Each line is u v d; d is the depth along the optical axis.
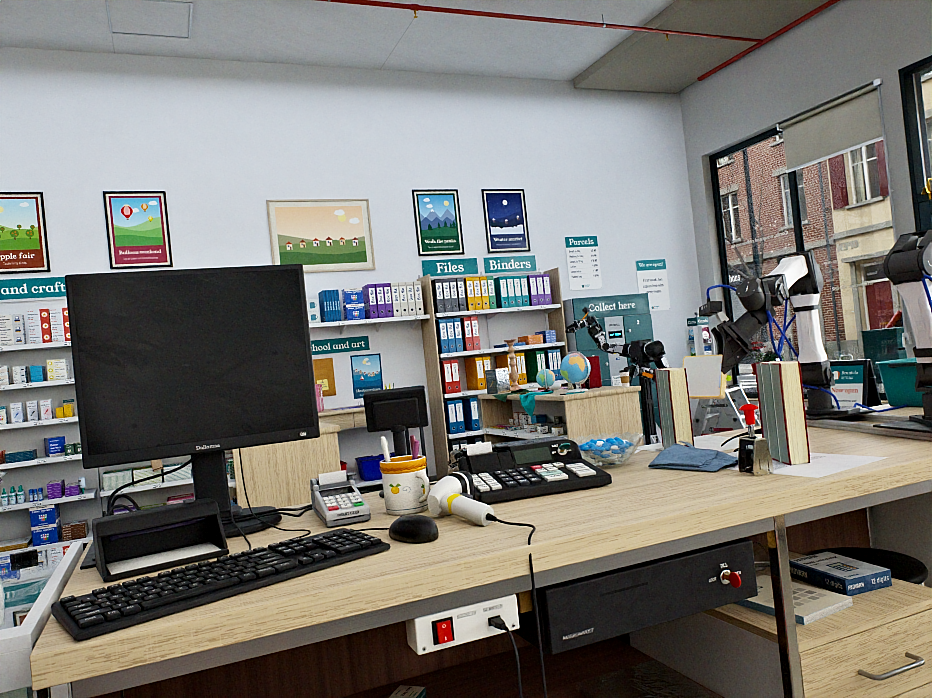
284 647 0.944
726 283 8.387
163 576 1.024
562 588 1.100
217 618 0.902
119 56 6.328
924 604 1.421
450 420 6.949
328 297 6.647
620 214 8.244
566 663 1.655
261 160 6.747
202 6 5.685
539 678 1.593
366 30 6.372
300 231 6.844
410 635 1.036
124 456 1.332
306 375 1.459
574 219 8.008
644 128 8.430
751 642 1.402
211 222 6.552
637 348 5.193
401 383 7.159
